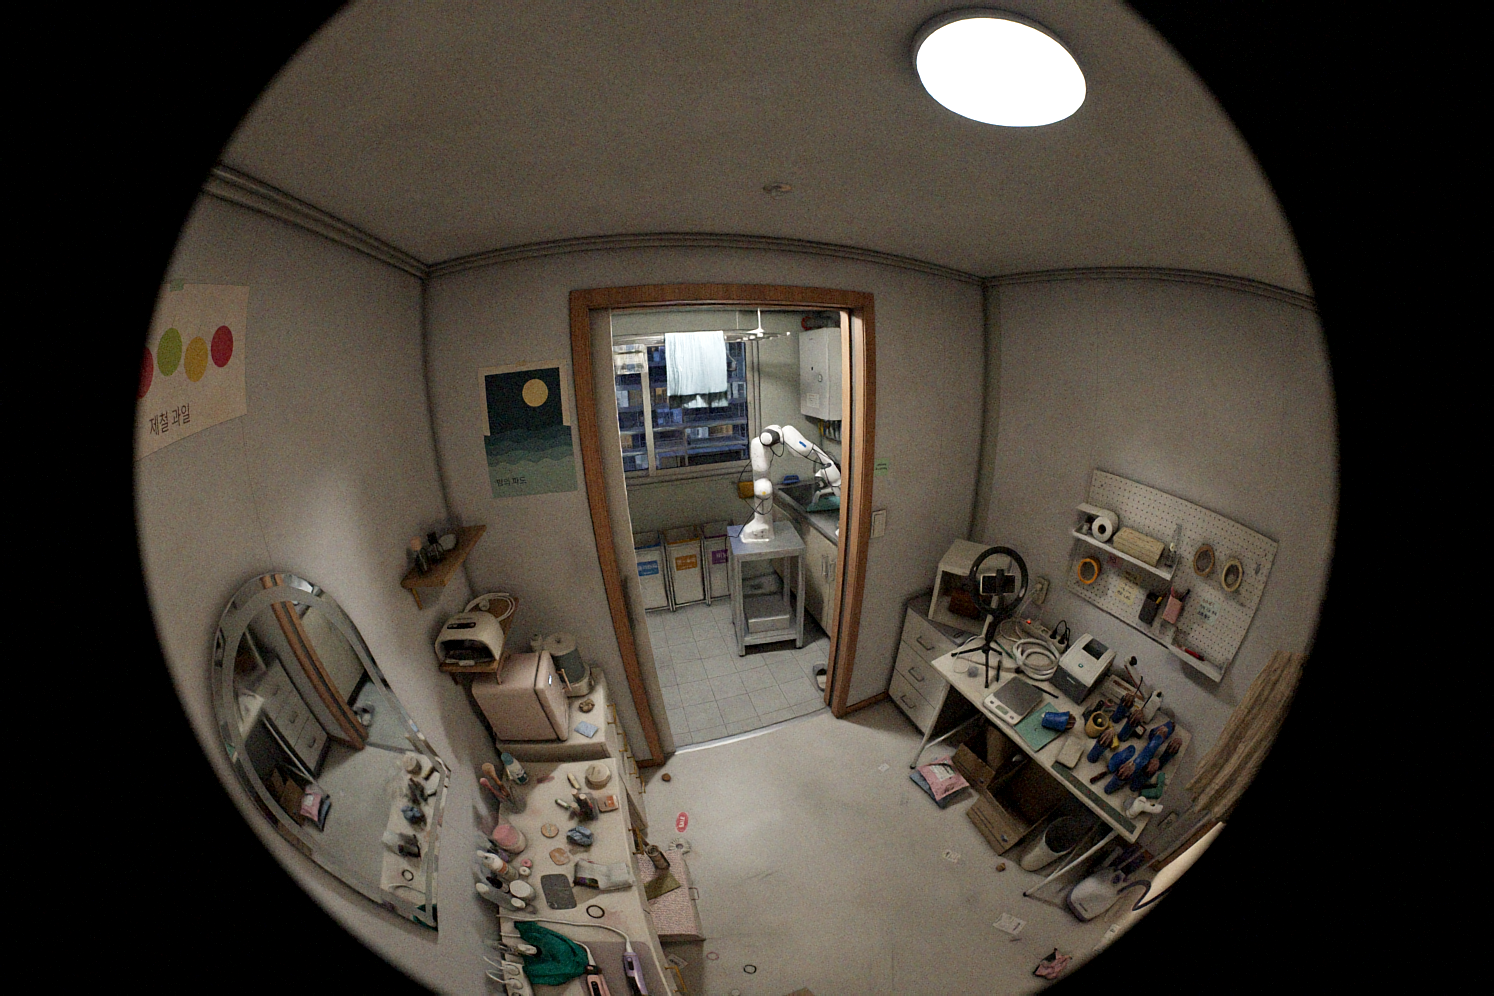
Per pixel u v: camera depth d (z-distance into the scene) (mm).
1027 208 642
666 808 1331
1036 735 802
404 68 121
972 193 656
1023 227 768
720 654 2483
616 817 752
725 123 489
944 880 737
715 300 1184
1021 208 654
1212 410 502
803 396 3030
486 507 1116
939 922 515
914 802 1223
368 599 549
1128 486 908
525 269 985
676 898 636
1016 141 383
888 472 1541
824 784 1438
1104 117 180
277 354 283
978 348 1554
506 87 271
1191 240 301
